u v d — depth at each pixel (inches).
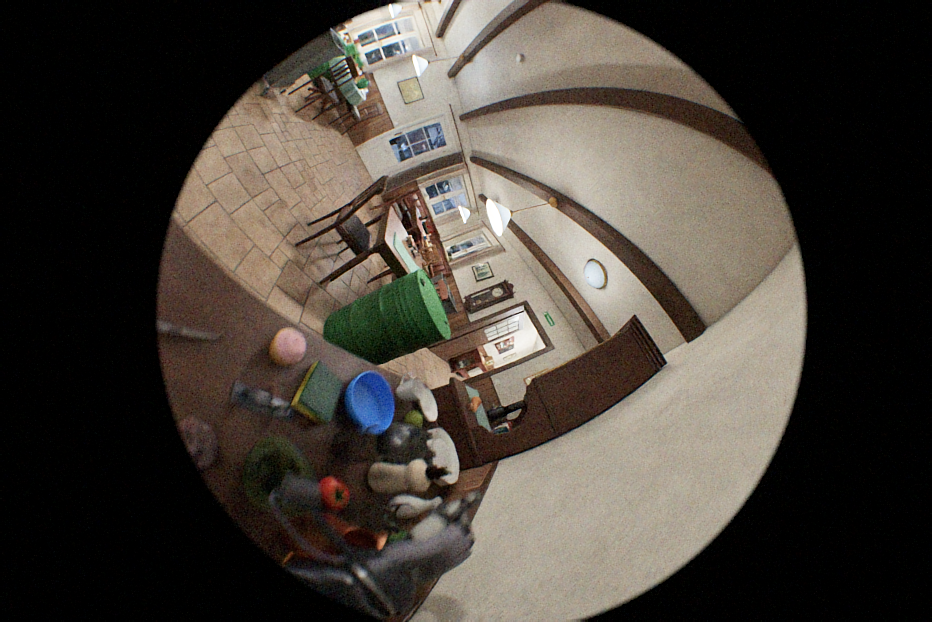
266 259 24.94
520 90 40.35
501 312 126.57
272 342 6.79
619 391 30.19
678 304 30.19
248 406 3.80
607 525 3.89
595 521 4.67
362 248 49.65
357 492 7.40
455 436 32.27
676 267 30.58
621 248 44.17
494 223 72.45
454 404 35.99
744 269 11.45
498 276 145.40
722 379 7.02
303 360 9.26
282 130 19.85
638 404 20.28
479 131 97.29
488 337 151.04
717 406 5.37
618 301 60.36
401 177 128.21
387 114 79.69
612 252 48.77
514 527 7.02
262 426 4.15
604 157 35.05
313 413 7.47
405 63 45.30
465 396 40.62
